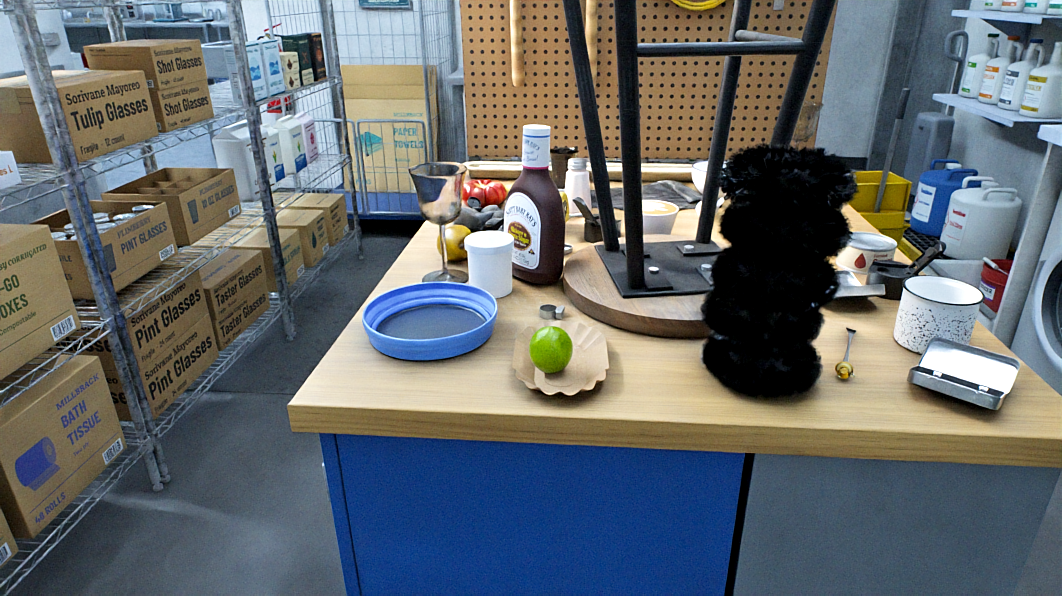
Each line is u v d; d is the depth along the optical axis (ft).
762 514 2.624
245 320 8.167
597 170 3.426
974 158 12.189
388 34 13.412
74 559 5.682
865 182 9.915
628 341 2.940
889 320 3.104
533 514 2.723
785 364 2.489
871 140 16.820
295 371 8.428
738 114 5.371
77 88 5.394
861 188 9.326
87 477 5.624
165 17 31.063
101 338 6.111
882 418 2.408
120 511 6.199
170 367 6.699
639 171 2.807
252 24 13.556
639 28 5.172
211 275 7.701
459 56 13.469
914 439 2.351
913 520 2.575
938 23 14.672
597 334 2.888
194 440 7.161
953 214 10.416
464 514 2.754
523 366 2.689
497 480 2.667
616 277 3.232
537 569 2.845
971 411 2.443
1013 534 2.562
